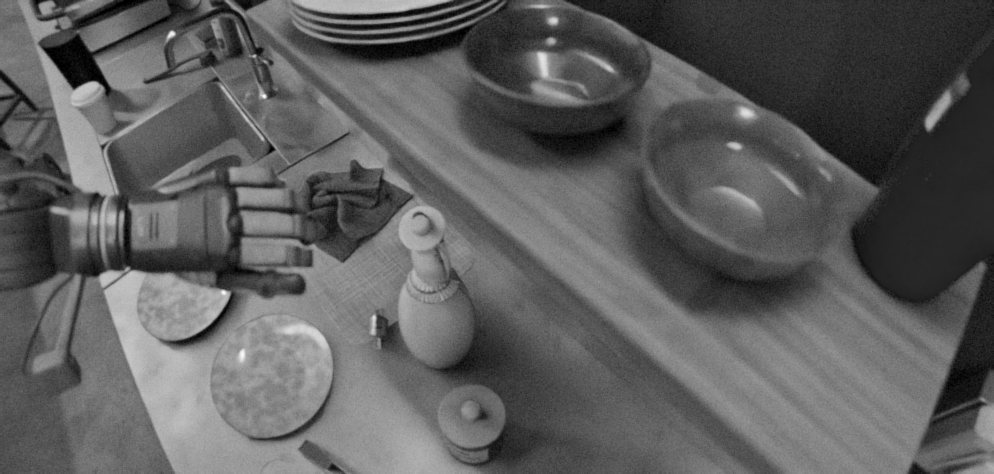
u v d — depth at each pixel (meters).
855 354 0.249
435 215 0.585
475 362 0.788
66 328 0.300
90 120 1.095
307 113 1.156
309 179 0.960
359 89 0.384
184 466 0.658
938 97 0.292
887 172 0.352
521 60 0.379
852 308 0.267
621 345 0.268
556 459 0.696
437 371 0.777
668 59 0.417
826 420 0.226
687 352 0.253
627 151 0.343
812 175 0.283
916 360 0.244
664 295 0.274
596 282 0.279
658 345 0.256
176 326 0.791
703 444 0.680
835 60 0.342
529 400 0.751
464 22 0.411
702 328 0.261
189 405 0.719
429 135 0.350
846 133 0.369
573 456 0.698
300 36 0.440
